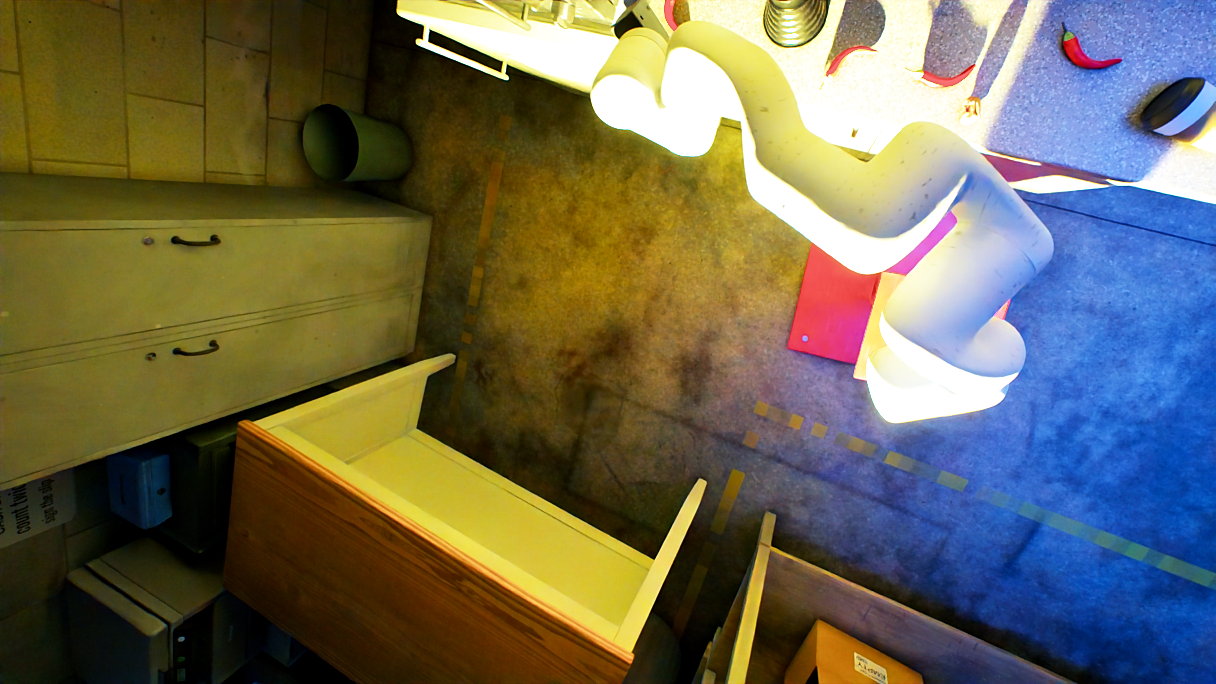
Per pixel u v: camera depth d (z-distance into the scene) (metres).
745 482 1.970
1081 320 1.512
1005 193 0.463
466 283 2.206
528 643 1.281
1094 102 0.707
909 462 1.756
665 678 2.027
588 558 1.875
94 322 1.240
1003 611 1.754
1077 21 0.696
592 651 1.218
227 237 1.447
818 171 0.492
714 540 2.066
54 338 1.184
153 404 1.422
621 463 2.135
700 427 1.985
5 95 1.285
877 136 1.230
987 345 0.524
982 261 0.487
